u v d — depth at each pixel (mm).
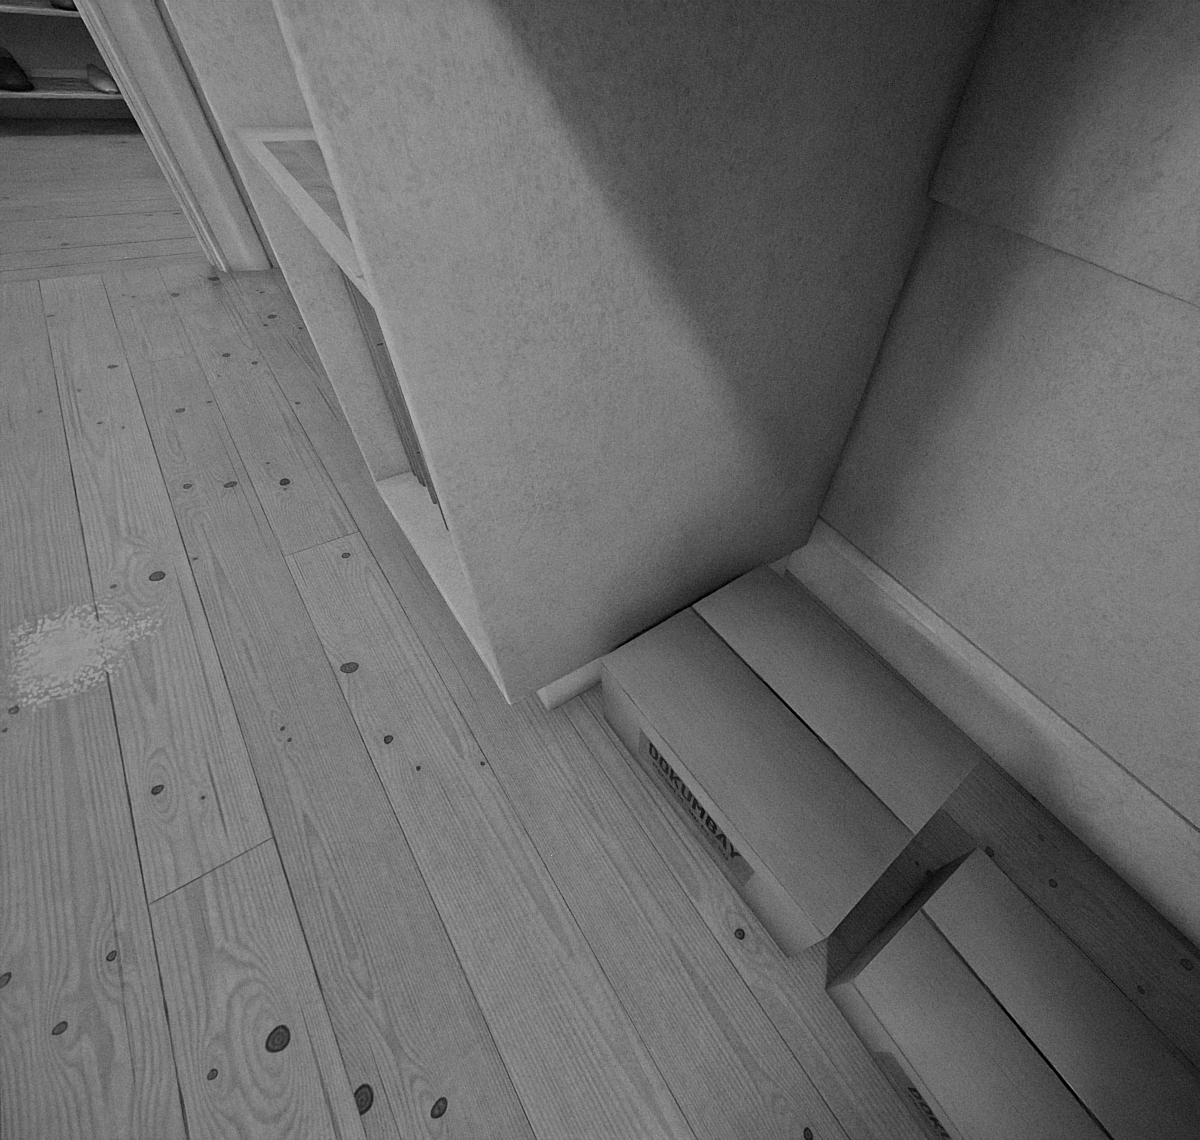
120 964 551
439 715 760
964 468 682
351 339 717
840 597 942
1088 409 551
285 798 668
